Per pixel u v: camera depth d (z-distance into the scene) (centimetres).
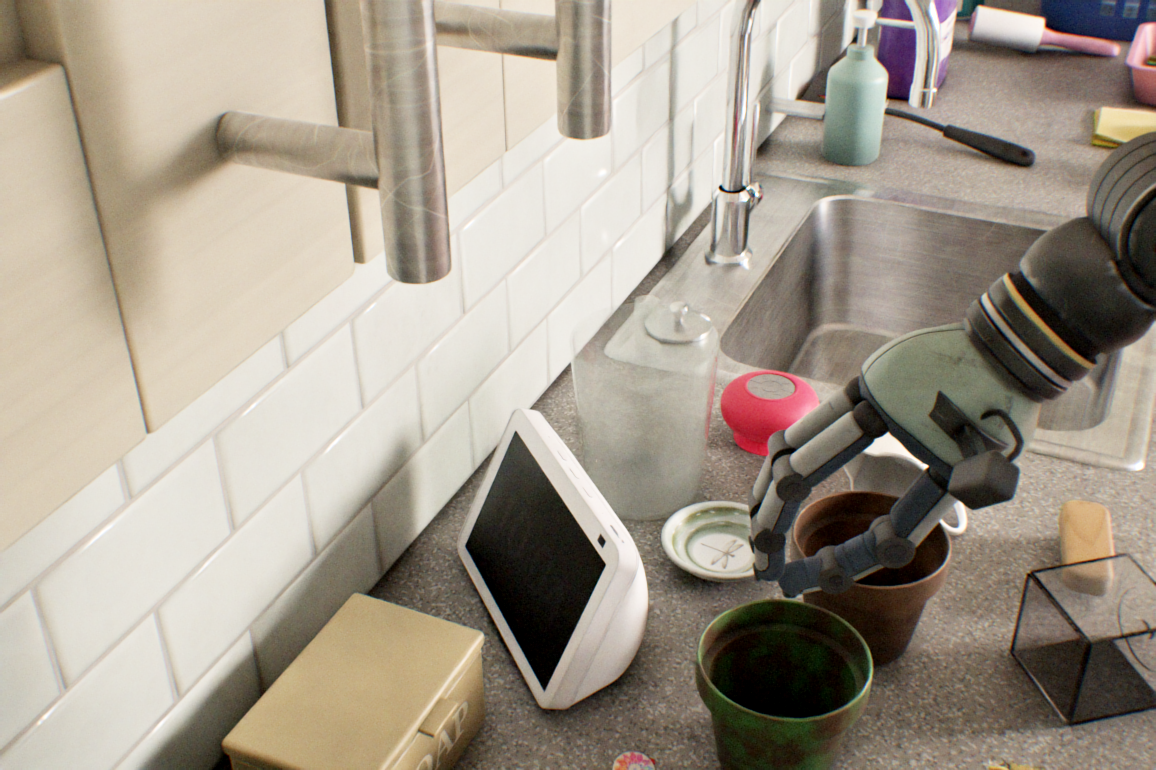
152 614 79.6
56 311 21.8
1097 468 116.9
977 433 62.7
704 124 153.5
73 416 22.7
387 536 104.4
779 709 92.8
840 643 88.9
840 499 99.7
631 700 94.7
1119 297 58.8
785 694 92.2
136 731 80.5
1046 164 171.8
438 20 29.7
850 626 87.5
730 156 143.6
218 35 23.9
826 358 165.7
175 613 81.4
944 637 99.6
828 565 70.2
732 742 85.2
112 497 73.8
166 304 24.2
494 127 34.4
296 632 95.0
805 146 177.9
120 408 23.7
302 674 86.1
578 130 29.5
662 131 141.5
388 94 22.1
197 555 82.1
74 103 21.2
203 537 82.3
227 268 25.6
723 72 156.2
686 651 98.8
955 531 108.6
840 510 100.3
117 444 23.8
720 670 89.4
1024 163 170.7
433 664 86.6
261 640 91.0
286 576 92.1
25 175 20.5
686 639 99.8
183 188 23.9
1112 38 211.7
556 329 126.6
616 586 88.7
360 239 29.9
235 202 25.4
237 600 87.2
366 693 84.6
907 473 116.3
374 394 97.7
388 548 105.0
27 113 20.3
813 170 171.3
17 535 22.1
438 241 23.8
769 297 150.9
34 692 71.4
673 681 96.2
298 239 27.5
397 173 22.9
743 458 119.0
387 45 21.7
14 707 70.3
